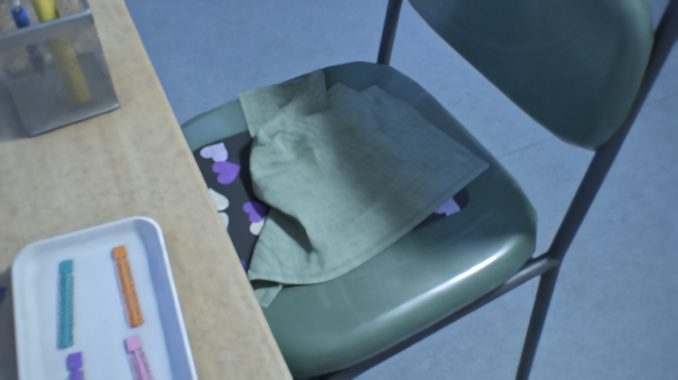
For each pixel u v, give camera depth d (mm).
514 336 1291
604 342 1284
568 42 702
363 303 767
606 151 748
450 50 1838
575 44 694
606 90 686
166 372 435
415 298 772
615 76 667
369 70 1024
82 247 494
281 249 804
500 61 829
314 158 885
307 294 774
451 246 817
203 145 920
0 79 619
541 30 731
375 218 841
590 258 1406
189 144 924
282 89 994
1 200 529
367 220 839
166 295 468
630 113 709
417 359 1259
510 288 852
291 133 900
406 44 1854
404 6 1966
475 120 1666
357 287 780
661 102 1711
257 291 773
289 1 1978
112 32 665
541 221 1467
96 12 685
